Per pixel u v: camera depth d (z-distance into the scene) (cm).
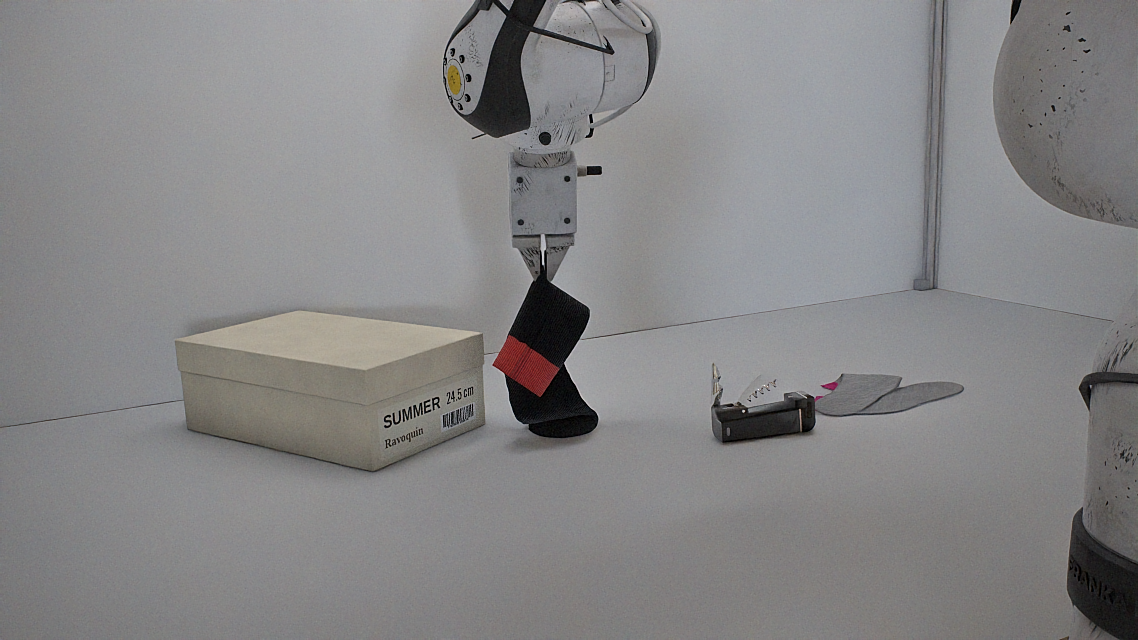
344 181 139.3
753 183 169.4
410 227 144.5
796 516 91.3
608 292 160.5
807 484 98.6
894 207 183.9
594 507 94.9
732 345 152.8
